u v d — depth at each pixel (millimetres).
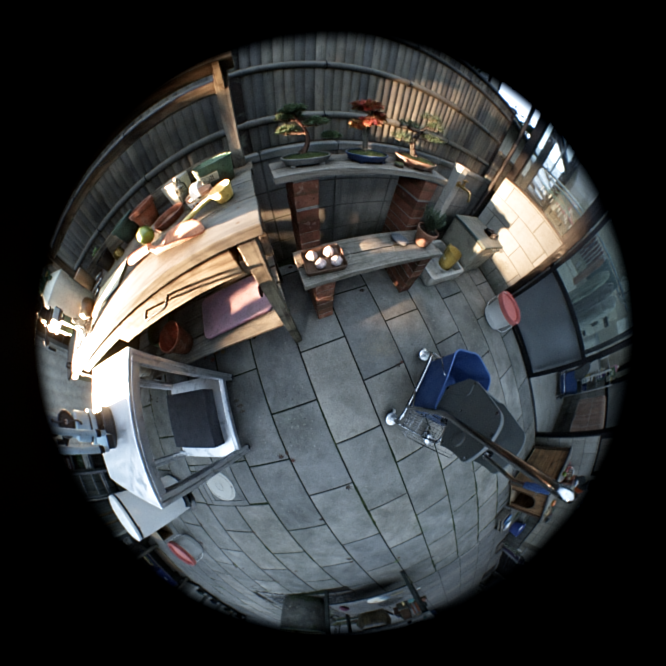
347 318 1118
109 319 173
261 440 853
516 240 809
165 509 300
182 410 641
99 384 186
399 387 993
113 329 214
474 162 615
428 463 828
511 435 300
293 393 958
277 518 659
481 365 650
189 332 731
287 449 847
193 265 248
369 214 1093
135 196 233
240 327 755
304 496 744
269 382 969
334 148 537
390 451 864
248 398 929
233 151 299
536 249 633
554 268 511
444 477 783
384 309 1152
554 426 764
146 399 813
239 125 273
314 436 884
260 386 958
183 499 516
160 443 716
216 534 486
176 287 289
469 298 1246
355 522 677
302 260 705
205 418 647
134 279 209
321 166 415
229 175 307
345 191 847
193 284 316
